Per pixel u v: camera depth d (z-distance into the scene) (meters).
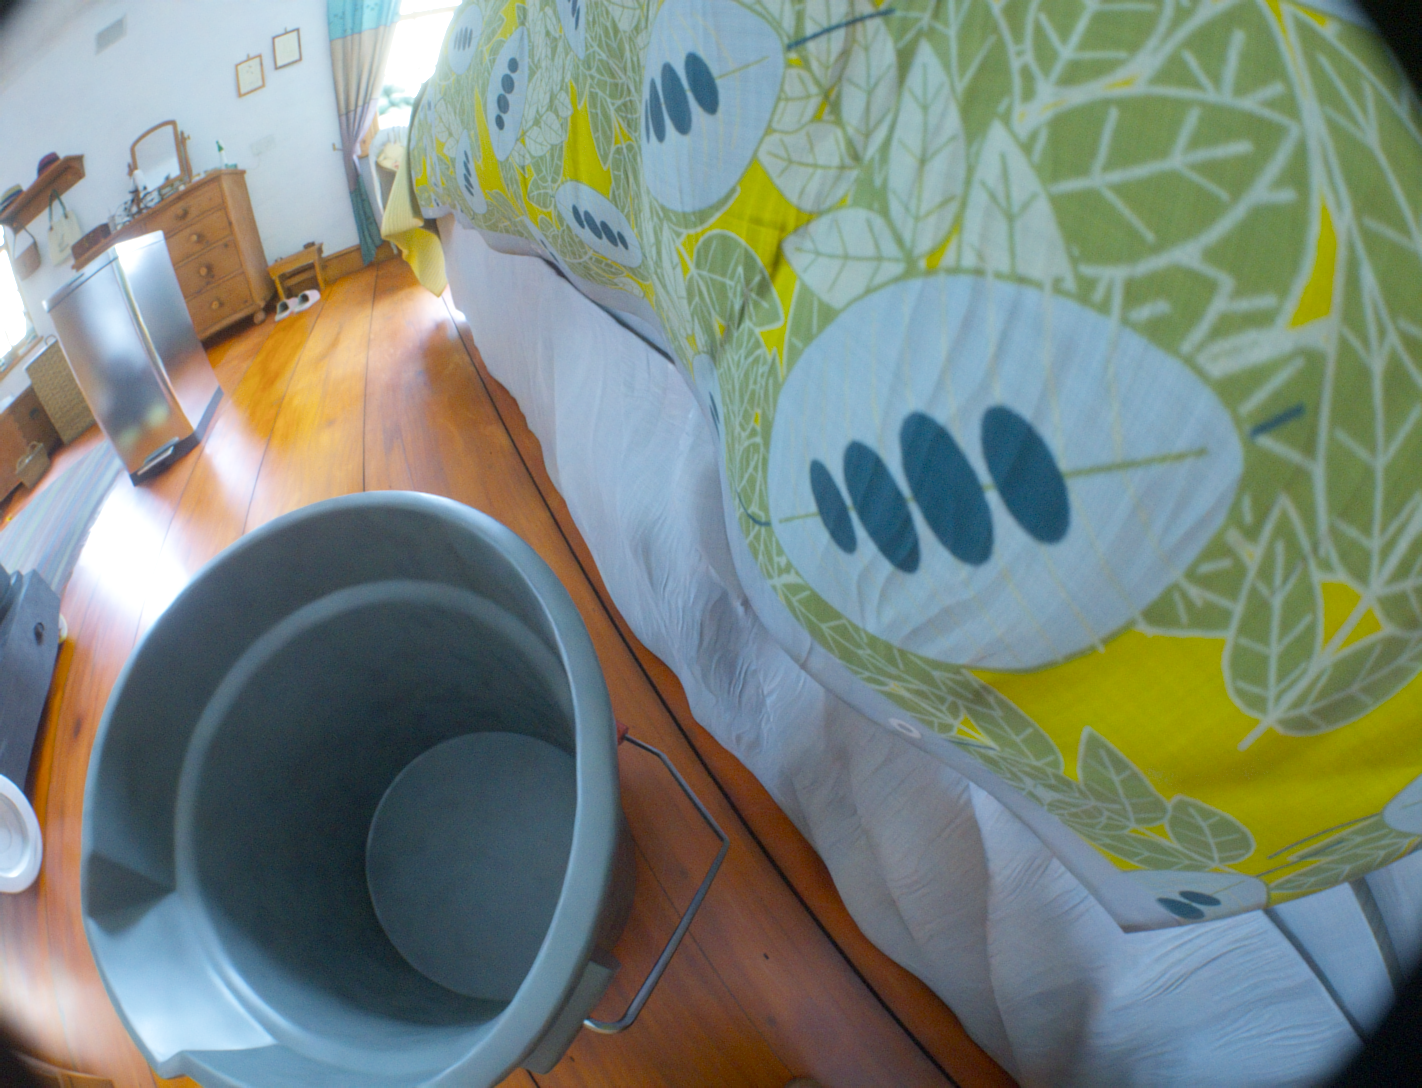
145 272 0.630
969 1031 0.196
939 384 0.056
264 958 0.131
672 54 0.075
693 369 0.167
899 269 0.057
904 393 0.062
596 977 0.108
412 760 0.407
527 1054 0.079
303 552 0.249
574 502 0.455
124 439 0.723
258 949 0.133
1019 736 0.071
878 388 0.067
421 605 0.290
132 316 0.598
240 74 1.028
